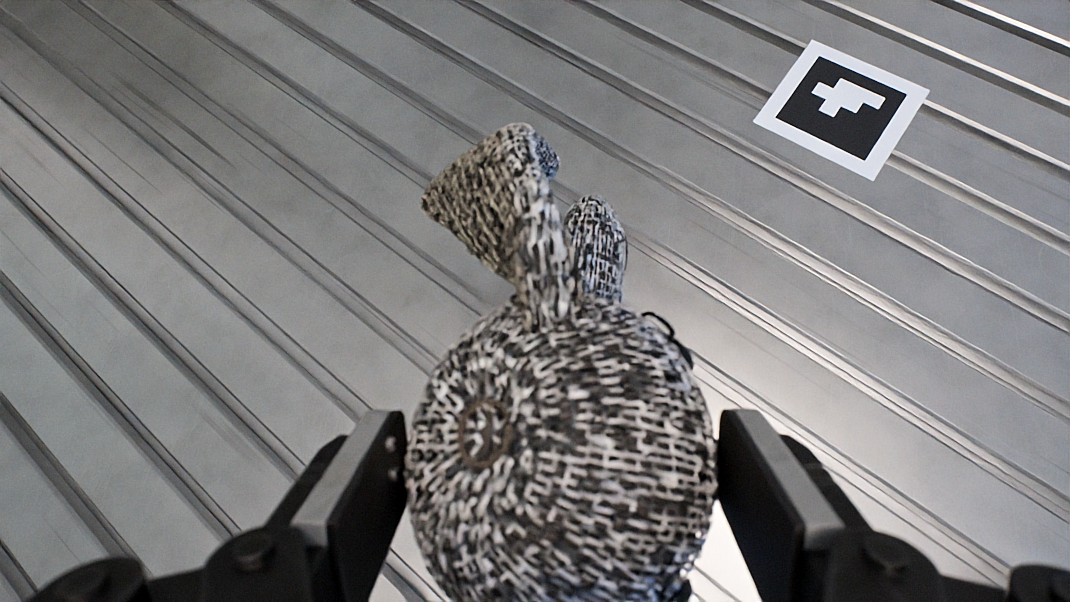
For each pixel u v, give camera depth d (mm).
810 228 302
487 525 90
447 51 380
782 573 83
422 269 328
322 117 362
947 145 312
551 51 376
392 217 329
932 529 256
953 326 276
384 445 103
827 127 323
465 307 304
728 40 352
